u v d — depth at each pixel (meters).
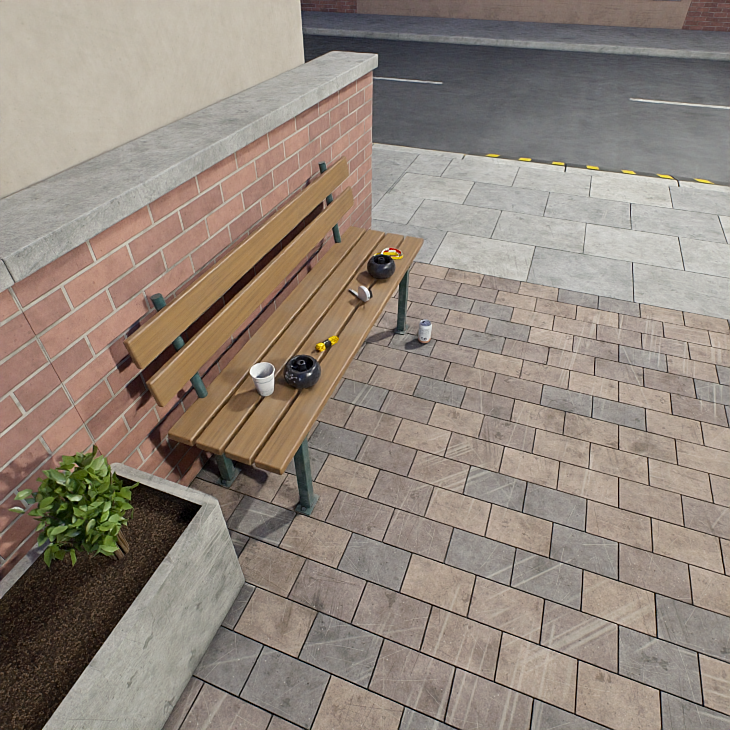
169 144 1.542
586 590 1.622
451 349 2.541
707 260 3.201
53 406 1.254
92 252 1.255
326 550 1.727
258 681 1.429
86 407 1.355
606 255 3.253
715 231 3.502
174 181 1.425
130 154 1.476
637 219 3.646
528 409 2.226
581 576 1.657
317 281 2.188
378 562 1.695
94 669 1.040
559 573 1.665
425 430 2.134
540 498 1.881
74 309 1.245
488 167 4.425
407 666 1.457
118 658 1.082
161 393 1.441
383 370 2.422
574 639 1.511
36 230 1.112
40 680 1.065
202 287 1.552
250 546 1.740
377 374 2.400
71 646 1.115
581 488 1.914
